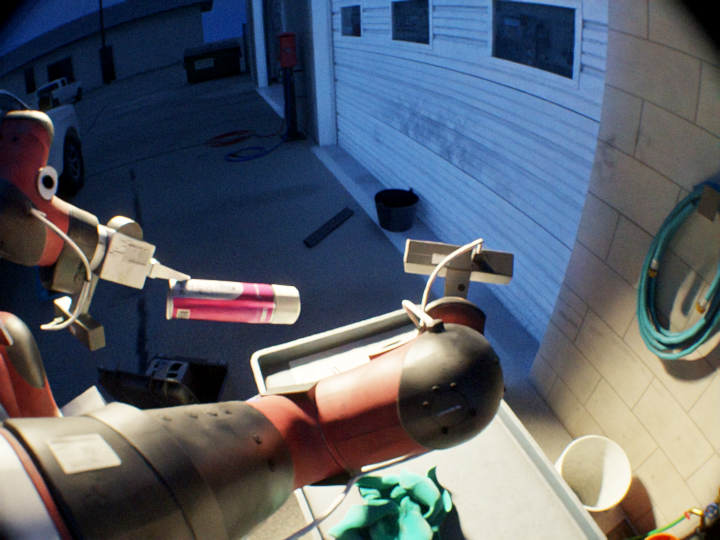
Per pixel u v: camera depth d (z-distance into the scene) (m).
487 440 0.750
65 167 3.772
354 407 0.286
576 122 1.378
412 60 2.514
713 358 0.773
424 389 0.266
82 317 0.437
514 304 2.173
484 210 2.243
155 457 0.131
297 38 4.397
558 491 0.614
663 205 0.902
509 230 2.061
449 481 0.683
